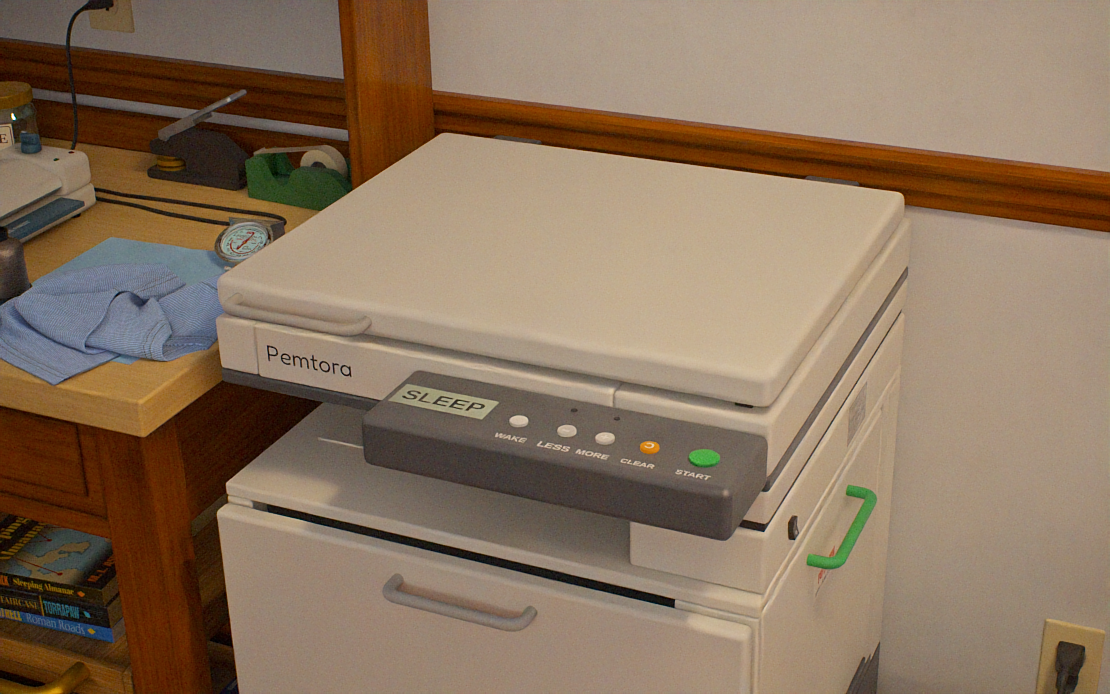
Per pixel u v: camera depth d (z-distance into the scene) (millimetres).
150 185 2109
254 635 1717
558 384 1485
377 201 1776
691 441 1406
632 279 1581
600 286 1568
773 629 1537
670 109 1933
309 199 2019
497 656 1591
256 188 2052
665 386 1444
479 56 2007
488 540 1577
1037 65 1743
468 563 1575
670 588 1507
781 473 1477
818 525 1639
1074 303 1830
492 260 1628
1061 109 1751
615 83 1948
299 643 1694
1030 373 1884
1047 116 1760
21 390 1641
